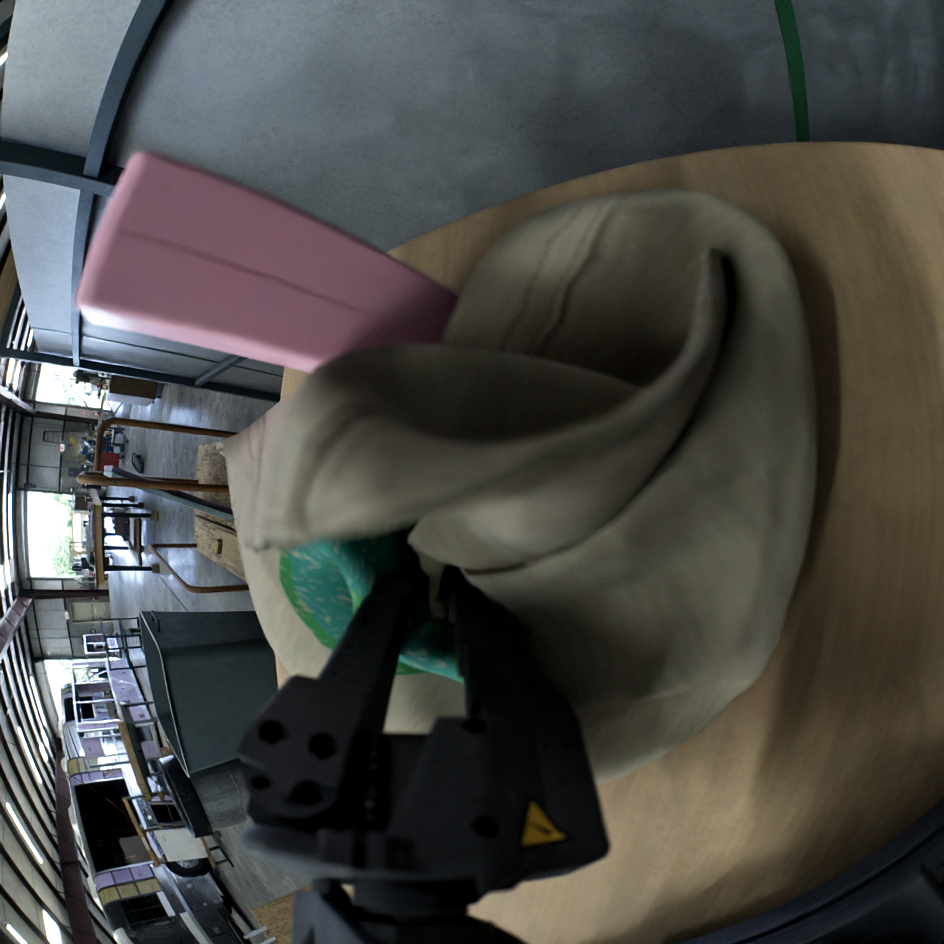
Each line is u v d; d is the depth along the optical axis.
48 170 0.200
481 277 0.085
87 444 7.995
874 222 0.071
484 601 0.115
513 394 0.076
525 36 0.214
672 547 0.073
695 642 0.073
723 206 0.062
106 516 3.527
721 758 0.093
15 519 9.592
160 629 1.292
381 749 0.067
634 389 0.086
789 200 0.089
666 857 0.094
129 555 6.388
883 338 0.074
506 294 0.085
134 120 0.225
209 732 1.200
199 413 3.056
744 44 0.159
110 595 12.443
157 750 5.532
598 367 0.098
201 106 0.247
